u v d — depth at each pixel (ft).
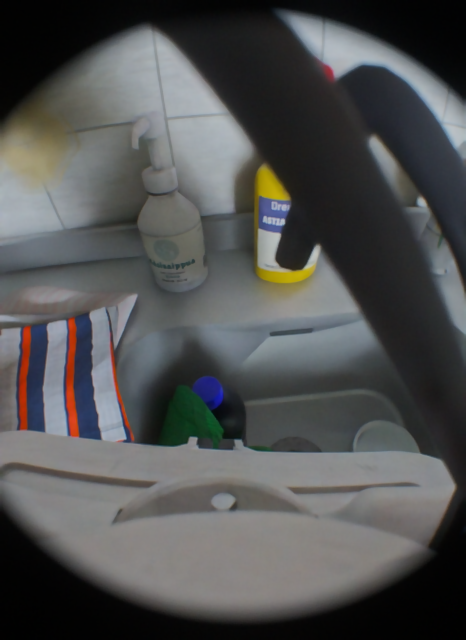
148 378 0.918
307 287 0.965
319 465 0.350
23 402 0.629
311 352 1.005
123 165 0.888
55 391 0.643
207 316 0.878
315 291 0.950
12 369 0.669
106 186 0.933
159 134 0.652
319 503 0.264
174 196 0.781
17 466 0.257
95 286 1.002
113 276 1.040
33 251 1.038
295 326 0.893
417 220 1.096
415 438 1.036
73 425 0.601
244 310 0.892
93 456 0.313
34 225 1.002
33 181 0.876
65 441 0.346
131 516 0.189
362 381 1.199
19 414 0.615
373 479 0.307
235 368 1.035
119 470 0.287
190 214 0.809
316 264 1.056
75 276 1.050
